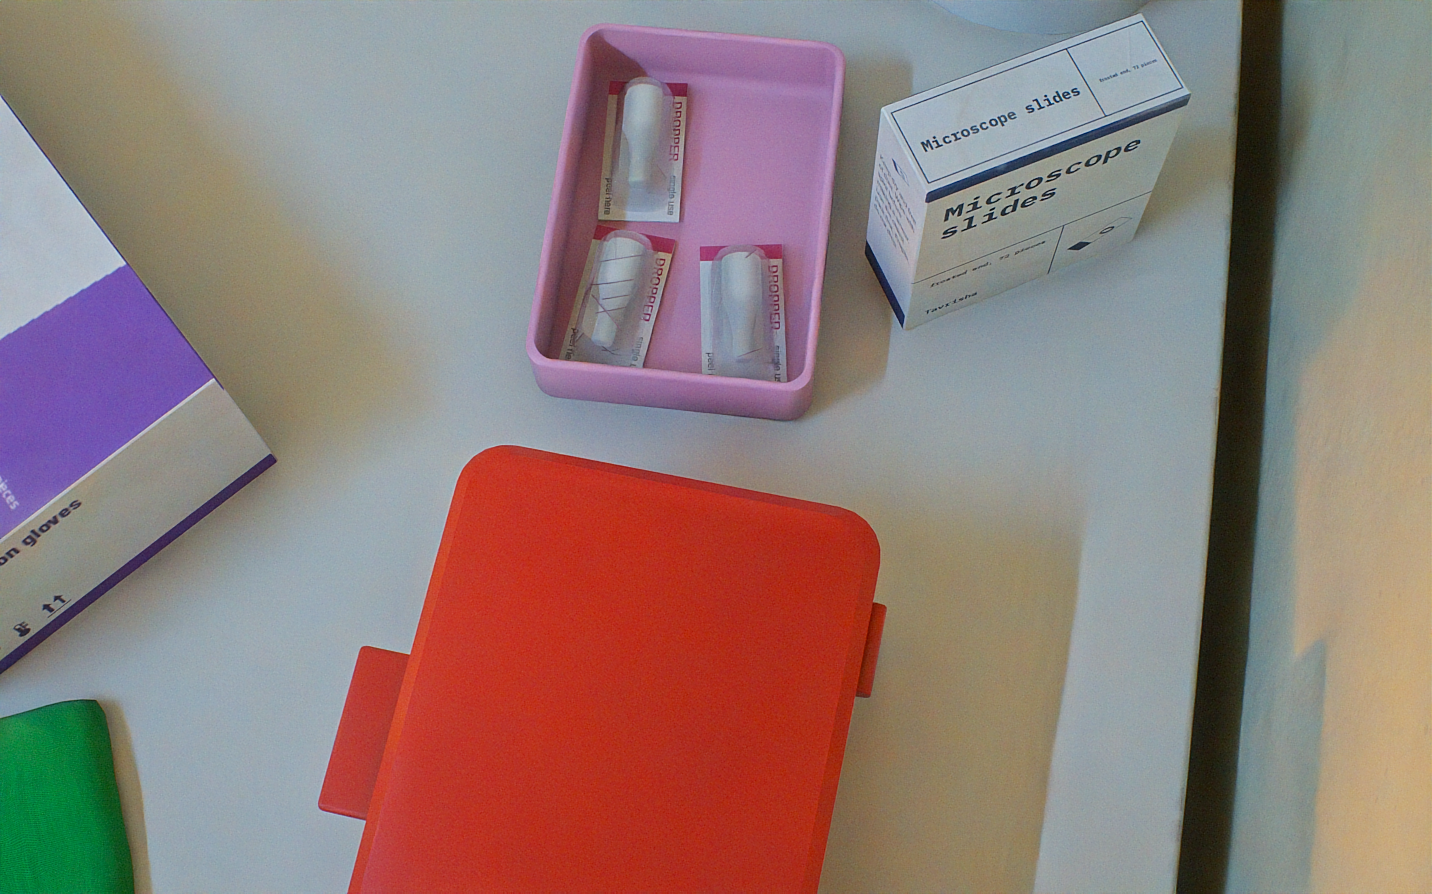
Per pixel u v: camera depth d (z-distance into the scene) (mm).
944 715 508
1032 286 556
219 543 534
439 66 591
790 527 448
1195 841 565
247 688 517
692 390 524
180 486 511
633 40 566
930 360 548
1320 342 504
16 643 513
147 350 482
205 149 583
